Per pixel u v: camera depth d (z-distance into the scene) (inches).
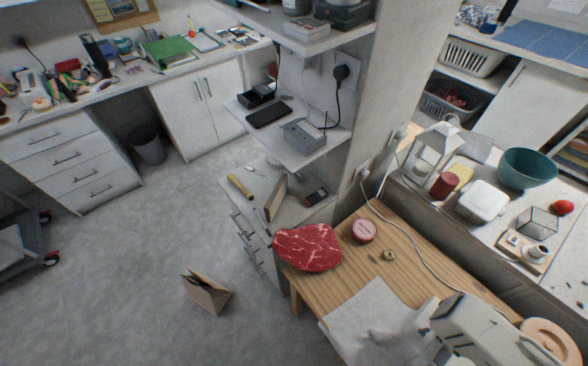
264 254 45.87
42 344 55.93
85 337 56.66
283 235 35.39
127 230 73.88
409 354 28.62
